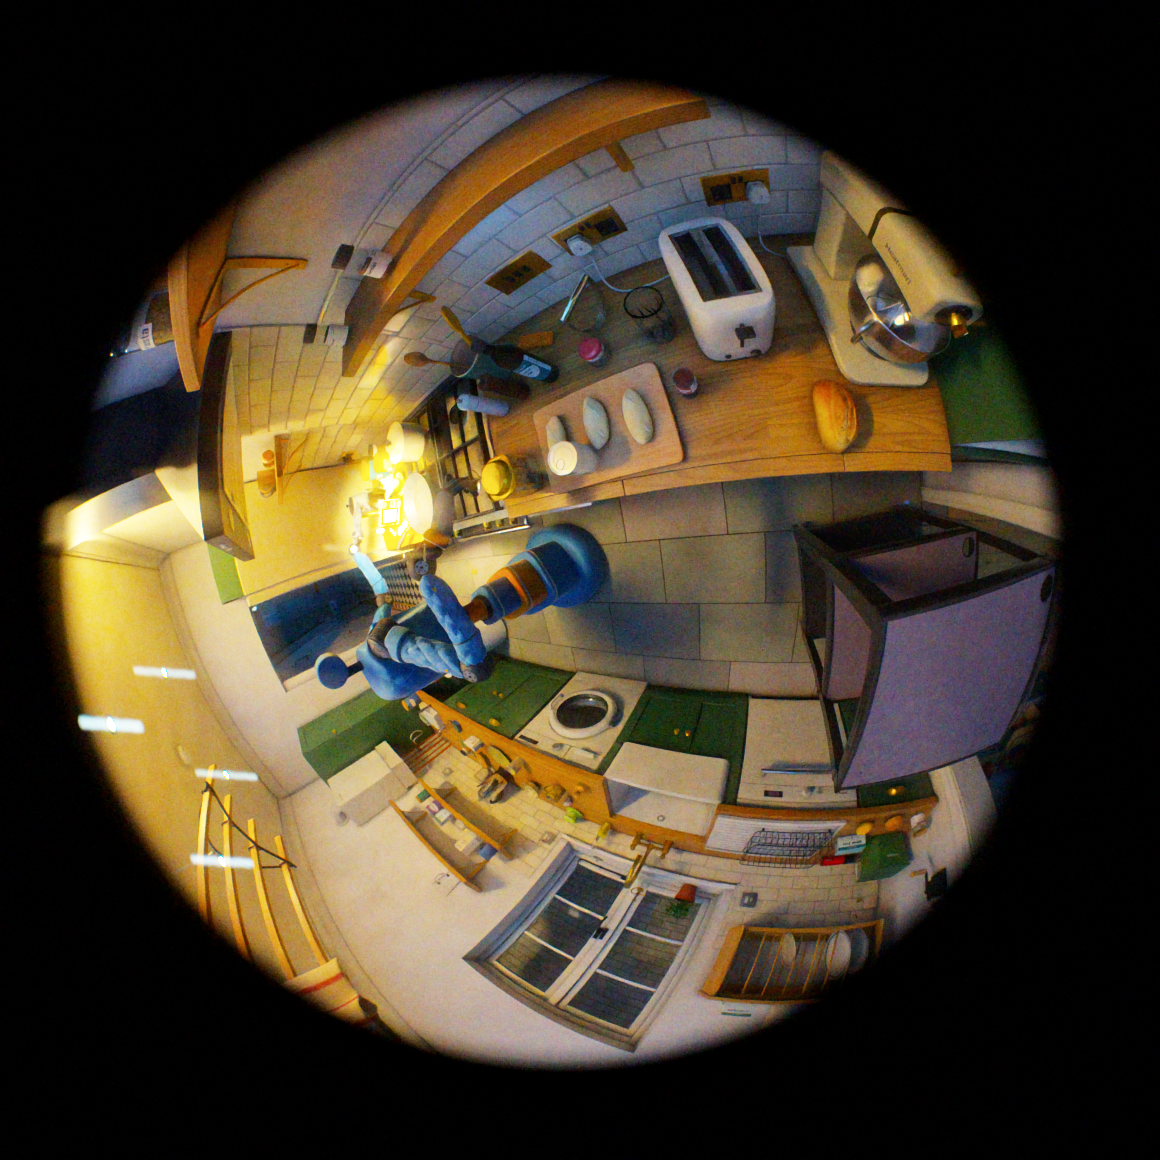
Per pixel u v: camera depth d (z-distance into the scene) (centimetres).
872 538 73.1
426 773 183.8
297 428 69.2
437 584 58.2
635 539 161.6
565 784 127.5
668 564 154.7
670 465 56.7
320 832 101.2
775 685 133.4
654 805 118.6
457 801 155.7
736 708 131.7
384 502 119.8
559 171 13.0
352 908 50.7
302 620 469.2
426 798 145.1
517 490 70.0
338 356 46.9
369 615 415.9
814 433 37.0
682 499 139.1
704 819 99.2
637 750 122.6
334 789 127.0
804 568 97.0
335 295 26.7
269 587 94.9
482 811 146.7
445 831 128.3
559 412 65.0
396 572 371.0
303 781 144.3
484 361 59.9
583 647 209.9
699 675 162.4
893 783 38.3
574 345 58.1
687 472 55.5
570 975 36.5
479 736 166.3
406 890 77.1
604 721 150.6
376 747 179.2
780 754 90.5
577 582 169.4
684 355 46.1
